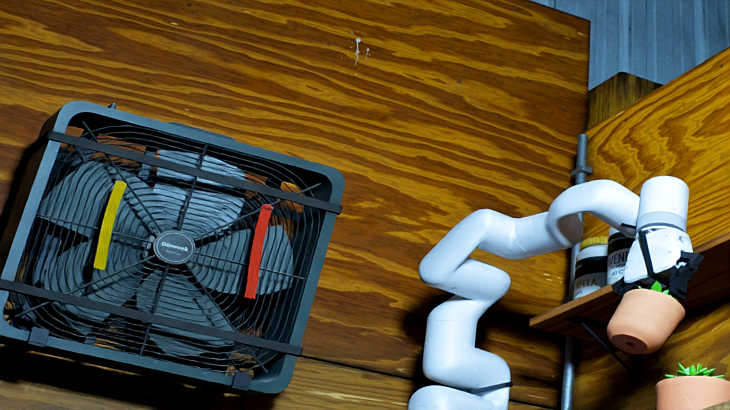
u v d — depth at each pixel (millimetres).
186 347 2430
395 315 2849
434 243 2974
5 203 2588
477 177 3108
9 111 2680
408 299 2880
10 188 2607
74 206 2462
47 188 2641
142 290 2422
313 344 2736
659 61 3638
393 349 2809
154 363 2396
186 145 2567
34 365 2466
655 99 2935
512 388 2888
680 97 2855
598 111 3312
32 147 2497
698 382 1799
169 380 2516
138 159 2465
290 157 2592
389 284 2877
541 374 2937
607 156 3016
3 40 2747
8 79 2711
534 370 2934
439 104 3159
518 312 2986
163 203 2506
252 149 2565
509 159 3173
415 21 3246
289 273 2581
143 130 2516
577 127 3312
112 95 2799
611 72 3540
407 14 3246
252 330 2692
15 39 2760
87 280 2433
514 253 2575
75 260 2422
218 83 2925
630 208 2374
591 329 2665
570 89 3361
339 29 3136
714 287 2432
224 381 2439
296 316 2525
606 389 2684
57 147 2416
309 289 2545
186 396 2568
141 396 2529
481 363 2575
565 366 2794
